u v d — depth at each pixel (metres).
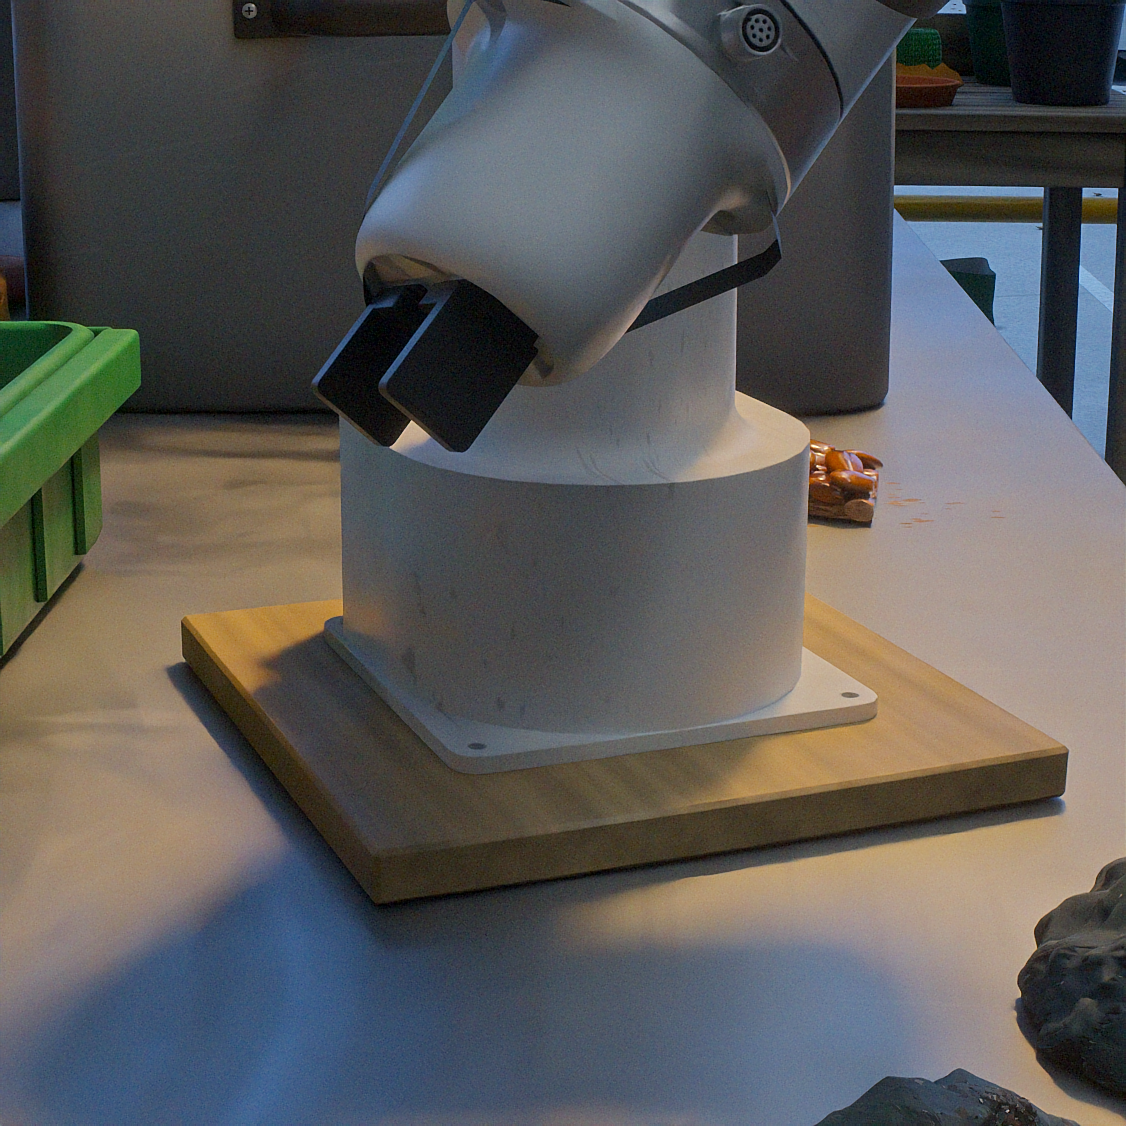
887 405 1.079
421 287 0.447
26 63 1.096
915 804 0.603
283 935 0.564
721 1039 0.500
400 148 1.064
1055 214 3.224
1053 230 3.231
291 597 0.829
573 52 0.418
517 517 0.619
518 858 0.580
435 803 0.599
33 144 1.105
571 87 0.416
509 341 0.424
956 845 0.592
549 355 0.433
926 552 0.847
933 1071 0.479
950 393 1.098
